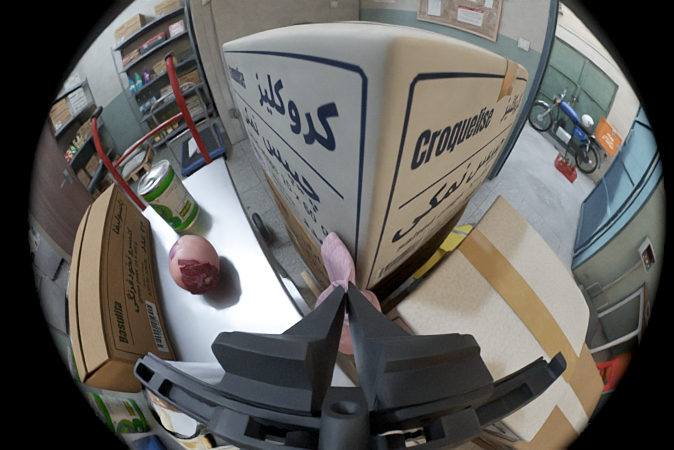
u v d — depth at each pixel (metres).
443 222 0.269
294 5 1.066
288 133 0.137
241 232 0.281
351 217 0.124
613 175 0.681
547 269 0.191
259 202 1.410
